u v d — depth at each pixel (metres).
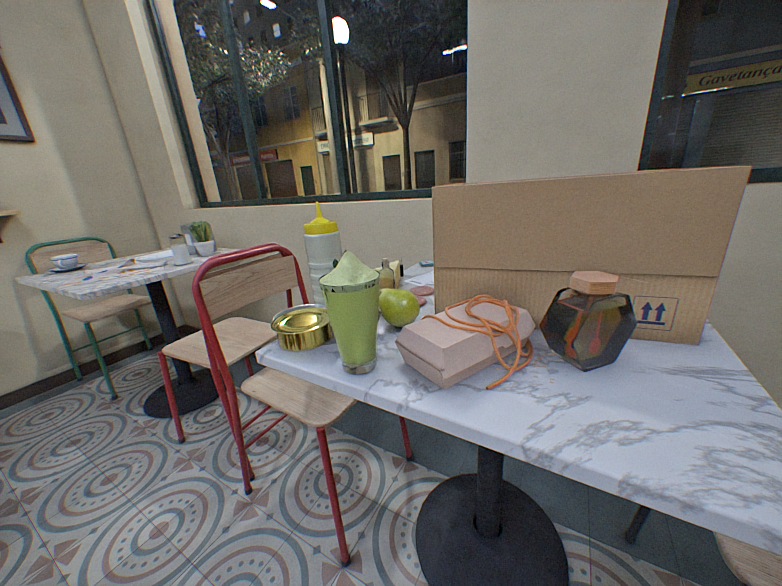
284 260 1.093
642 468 0.286
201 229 1.444
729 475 0.273
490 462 0.757
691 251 0.433
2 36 1.530
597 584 0.782
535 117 0.857
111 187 1.949
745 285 0.753
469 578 0.789
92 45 1.808
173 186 1.882
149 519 1.023
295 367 0.497
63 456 1.310
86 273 1.289
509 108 0.881
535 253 0.510
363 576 0.832
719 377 0.398
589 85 0.780
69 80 1.743
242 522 0.993
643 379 0.405
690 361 0.435
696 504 0.254
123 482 1.167
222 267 1.896
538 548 0.843
